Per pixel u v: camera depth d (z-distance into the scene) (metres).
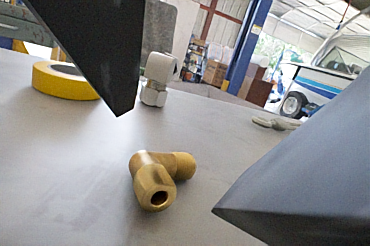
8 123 0.124
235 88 3.408
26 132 0.121
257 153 0.202
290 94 4.624
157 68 0.222
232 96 1.331
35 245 0.067
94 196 0.093
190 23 3.961
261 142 0.238
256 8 3.038
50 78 0.175
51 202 0.083
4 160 0.096
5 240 0.065
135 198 0.100
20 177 0.090
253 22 3.064
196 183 0.126
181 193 0.113
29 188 0.086
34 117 0.139
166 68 0.220
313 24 7.914
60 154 0.112
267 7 3.033
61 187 0.092
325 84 4.089
